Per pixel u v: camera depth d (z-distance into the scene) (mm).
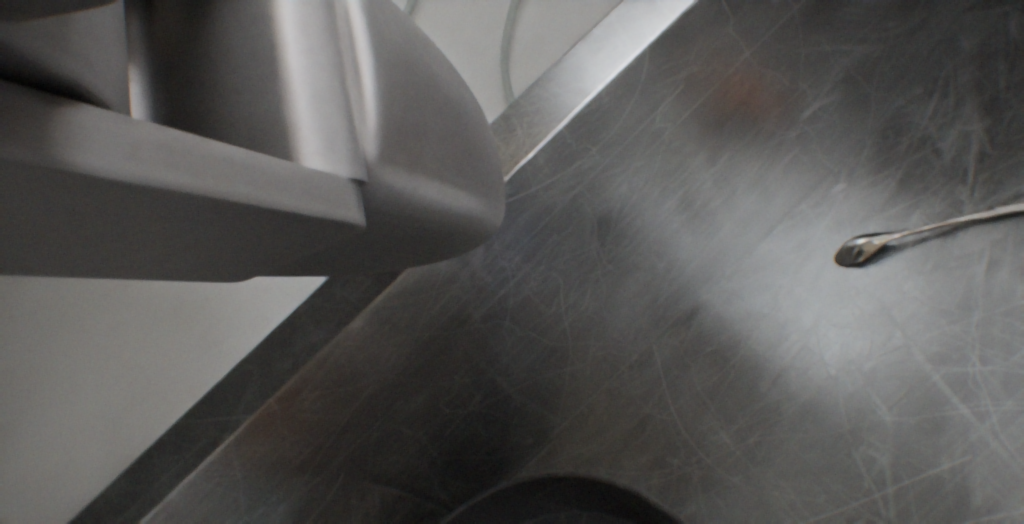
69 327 428
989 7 480
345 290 425
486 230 53
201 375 463
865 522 267
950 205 372
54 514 463
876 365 323
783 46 441
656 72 420
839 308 373
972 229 346
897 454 280
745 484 326
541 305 447
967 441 263
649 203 448
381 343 422
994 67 444
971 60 470
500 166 57
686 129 438
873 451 289
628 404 452
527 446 481
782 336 390
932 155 418
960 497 248
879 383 314
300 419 422
